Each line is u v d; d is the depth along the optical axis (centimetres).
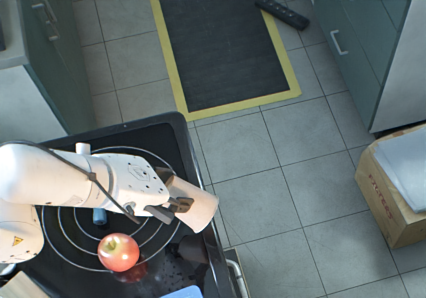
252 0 257.6
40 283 92.6
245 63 242.7
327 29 227.8
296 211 213.9
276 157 223.7
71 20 227.8
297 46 246.9
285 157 223.7
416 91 197.2
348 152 224.6
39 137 160.2
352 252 207.0
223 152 224.7
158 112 232.7
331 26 221.7
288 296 200.1
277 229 210.8
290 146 225.8
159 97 235.8
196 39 248.2
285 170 221.2
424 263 205.1
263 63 242.7
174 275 93.1
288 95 235.7
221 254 94.5
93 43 247.8
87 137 104.0
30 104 146.6
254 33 249.6
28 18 146.7
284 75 240.1
